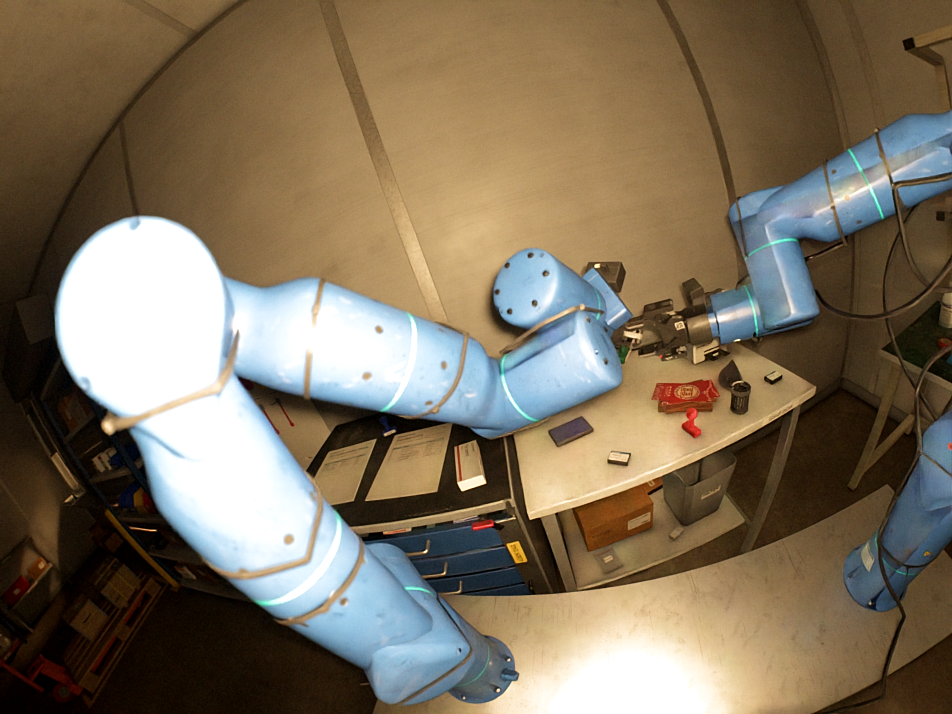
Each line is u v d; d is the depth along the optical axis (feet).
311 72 2.455
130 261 0.273
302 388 0.730
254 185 2.942
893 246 0.622
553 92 2.651
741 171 2.827
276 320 0.659
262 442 0.522
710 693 0.765
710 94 2.468
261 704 2.276
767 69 2.129
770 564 1.236
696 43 2.181
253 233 3.165
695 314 1.579
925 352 1.232
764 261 1.061
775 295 1.034
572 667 1.275
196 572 4.374
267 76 2.398
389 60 2.477
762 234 1.043
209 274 0.373
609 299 1.381
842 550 0.937
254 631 3.702
